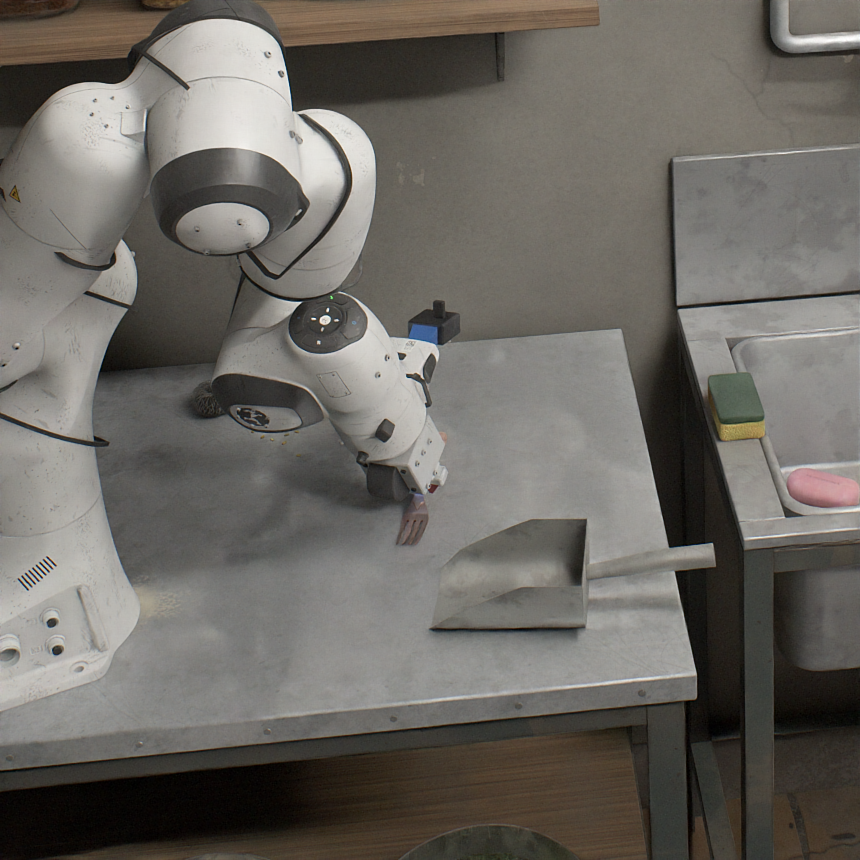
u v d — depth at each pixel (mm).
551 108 1913
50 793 2141
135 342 1965
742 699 1656
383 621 1508
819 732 2284
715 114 1937
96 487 1467
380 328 1503
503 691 1416
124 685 1441
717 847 2035
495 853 1944
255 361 1494
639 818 2064
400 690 1422
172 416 1851
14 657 1422
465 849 1940
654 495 1675
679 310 1997
